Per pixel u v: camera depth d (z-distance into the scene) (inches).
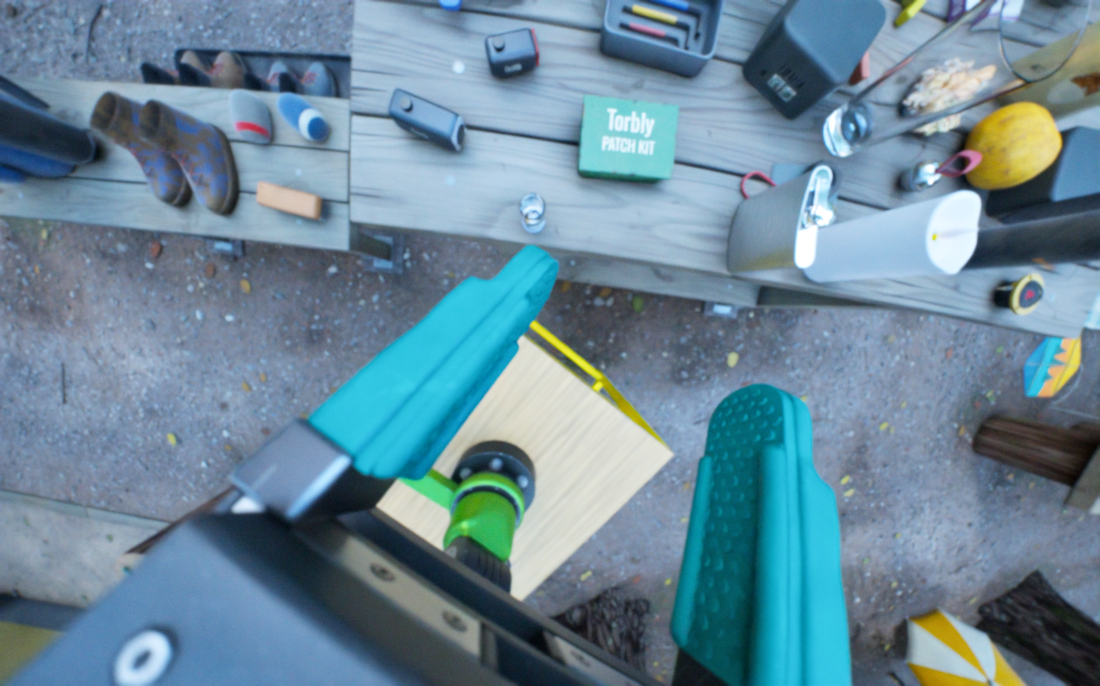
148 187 22.32
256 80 30.41
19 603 53.89
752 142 11.79
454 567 2.19
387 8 10.25
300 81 30.99
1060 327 14.37
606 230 12.46
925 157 12.05
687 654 2.09
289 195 21.44
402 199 11.90
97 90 20.39
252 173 22.52
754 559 1.98
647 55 10.41
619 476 20.58
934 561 60.66
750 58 10.58
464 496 16.05
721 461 2.91
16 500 48.67
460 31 10.54
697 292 34.24
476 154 11.60
